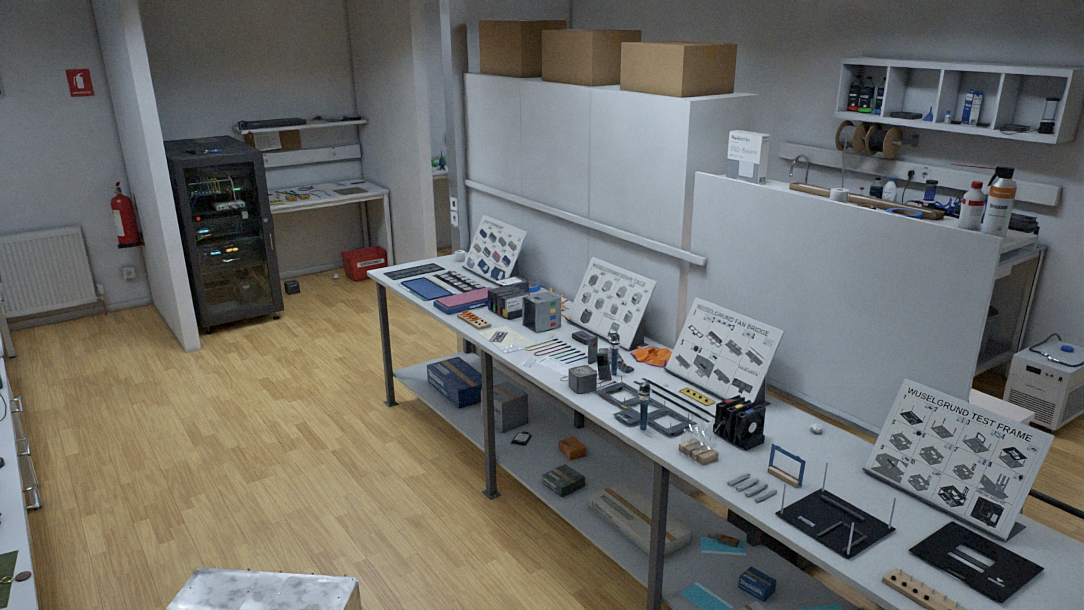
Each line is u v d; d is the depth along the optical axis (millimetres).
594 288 3627
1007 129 4556
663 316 3456
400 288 4161
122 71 5078
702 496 3835
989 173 4877
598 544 3191
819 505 2320
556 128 3802
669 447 2648
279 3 6254
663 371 3200
